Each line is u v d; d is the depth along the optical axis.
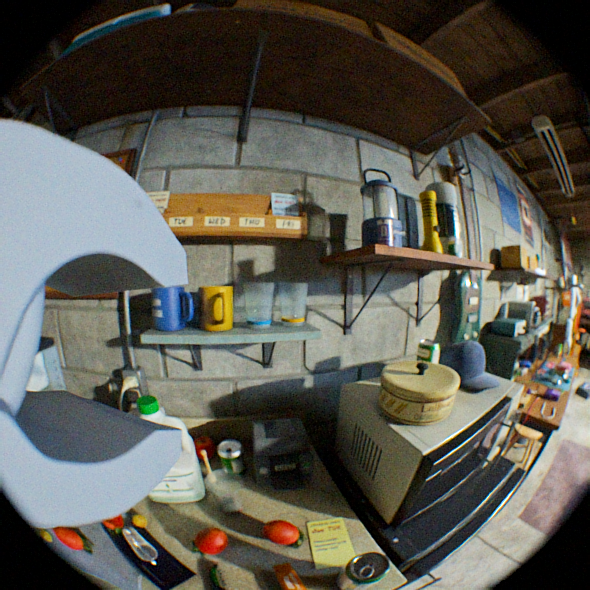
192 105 0.500
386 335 0.729
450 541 0.161
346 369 0.697
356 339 0.695
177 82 0.373
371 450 0.401
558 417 0.376
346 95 0.490
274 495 0.369
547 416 0.441
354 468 0.457
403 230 0.729
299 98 0.520
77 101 0.241
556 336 1.059
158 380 0.536
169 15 0.123
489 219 0.936
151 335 0.393
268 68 0.384
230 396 0.593
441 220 0.602
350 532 0.249
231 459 0.411
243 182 0.572
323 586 0.115
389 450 0.345
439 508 0.280
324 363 0.668
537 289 1.351
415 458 0.275
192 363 0.560
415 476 0.261
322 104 0.546
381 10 0.322
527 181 1.360
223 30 0.224
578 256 1.828
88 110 0.312
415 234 0.747
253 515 0.301
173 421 0.358
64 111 0.237
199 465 0.411
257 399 0.616
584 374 1.062
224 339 0.436
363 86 0.438
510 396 0.341
